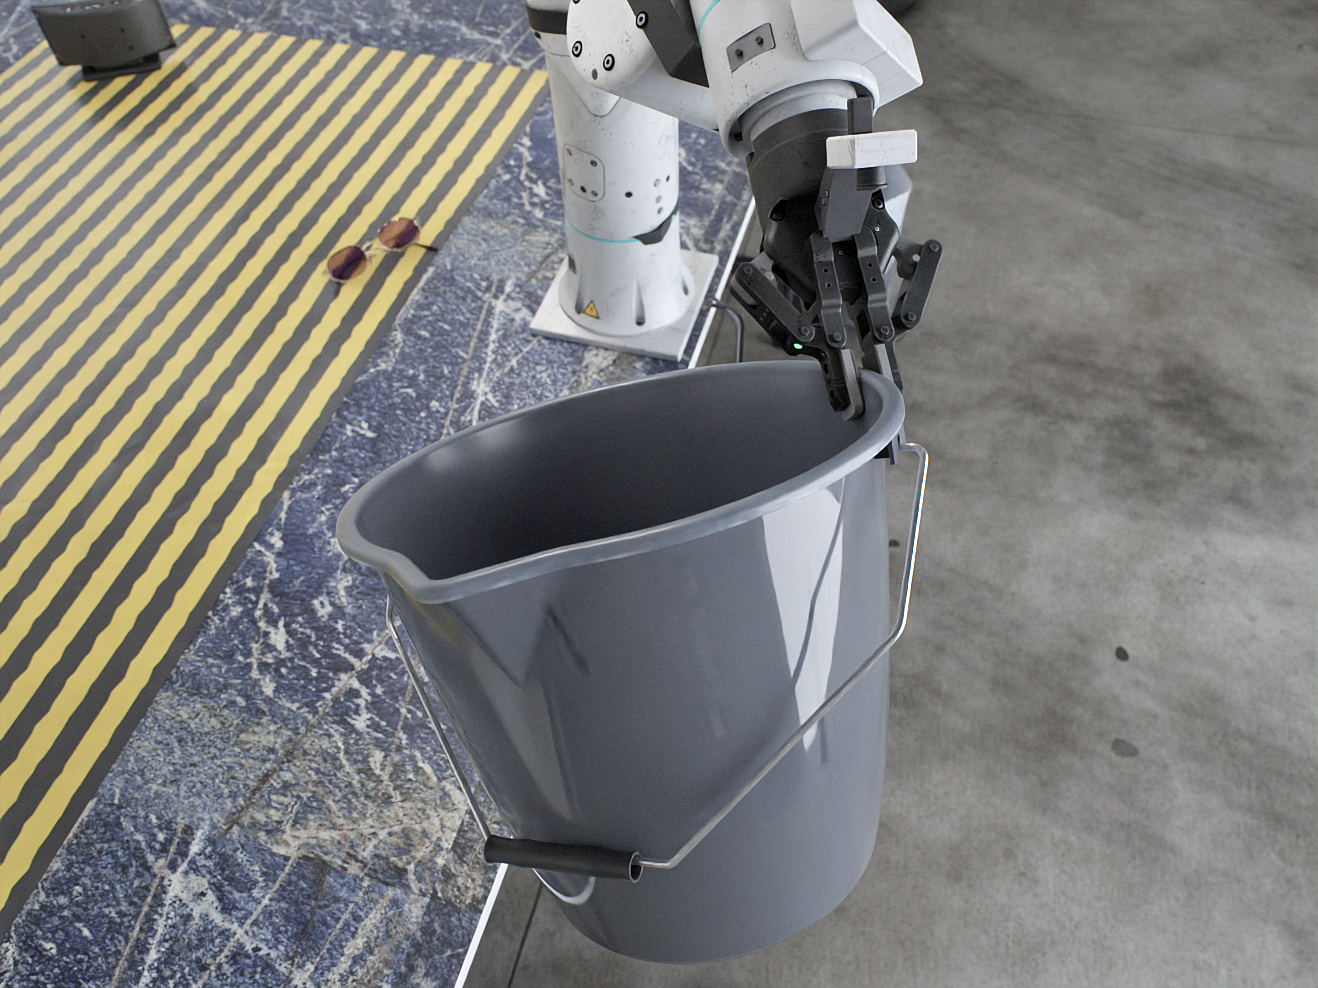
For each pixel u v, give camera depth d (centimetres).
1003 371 223.2
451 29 161.3
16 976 77.8
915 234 251.7
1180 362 224.1
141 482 106.7
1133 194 260.0
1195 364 223.6
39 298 124.3
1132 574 191.1
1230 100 284.7
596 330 117.2
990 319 233.1
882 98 64.1
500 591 43.5
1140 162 268.1
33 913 80.6
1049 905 155.5
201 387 114.8
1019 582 190.4
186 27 162.7
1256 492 202.3
